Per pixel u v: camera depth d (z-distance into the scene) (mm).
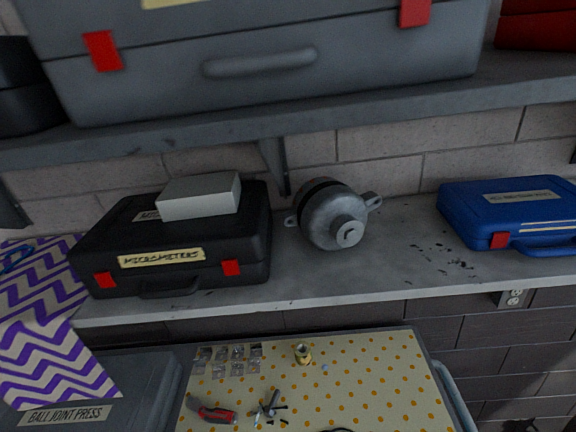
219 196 516
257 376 846
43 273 633
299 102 297
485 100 259
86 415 718
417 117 266
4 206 702
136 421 692
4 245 758
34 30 267
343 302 484
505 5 424
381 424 707
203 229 501
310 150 657
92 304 533
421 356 835
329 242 543
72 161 287
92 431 685
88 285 516
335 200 508
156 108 304
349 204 520
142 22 265
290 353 893
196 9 260
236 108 310
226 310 493
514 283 462
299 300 481
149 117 310
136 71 286
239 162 671
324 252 575
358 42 274
